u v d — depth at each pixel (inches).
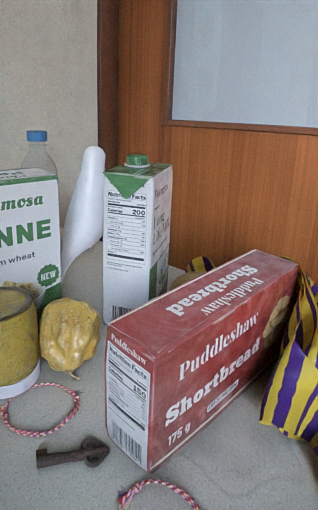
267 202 28.18
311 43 66.79
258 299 12.08
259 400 12.71
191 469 9.99
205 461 10.26
